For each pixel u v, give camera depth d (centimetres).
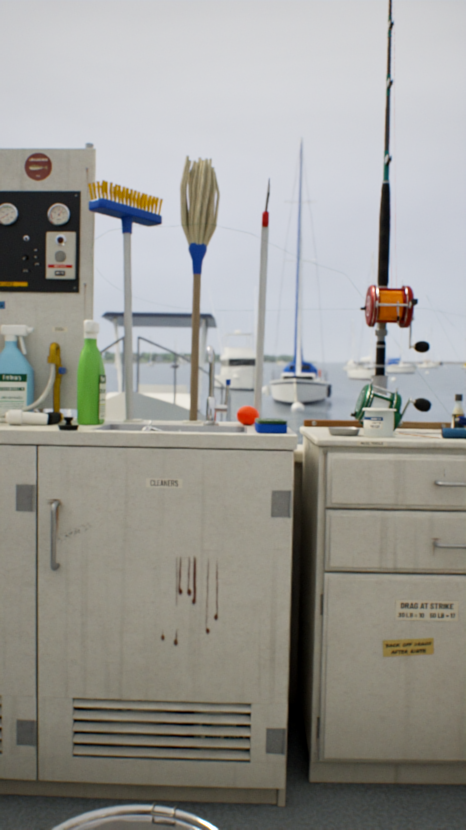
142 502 153.2
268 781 155.2
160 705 155.6
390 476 160.5
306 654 181.7
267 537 153.0
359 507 161.5
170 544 153.5
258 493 152.7
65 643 154.8
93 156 196.8
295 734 191.2
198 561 153.5
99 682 155.0
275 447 152.2
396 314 199.0
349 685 162.6
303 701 186.6
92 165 196.9
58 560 154.1
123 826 102.7
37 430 153.7
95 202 184.6
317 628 164.2
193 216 194.0
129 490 153.2
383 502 160.7
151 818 104.8
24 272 198.1
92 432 152.8
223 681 154.5
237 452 152.4
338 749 163.3
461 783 167.0
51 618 154.7
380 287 209.3
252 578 153.4
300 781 167.9
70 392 199.6
